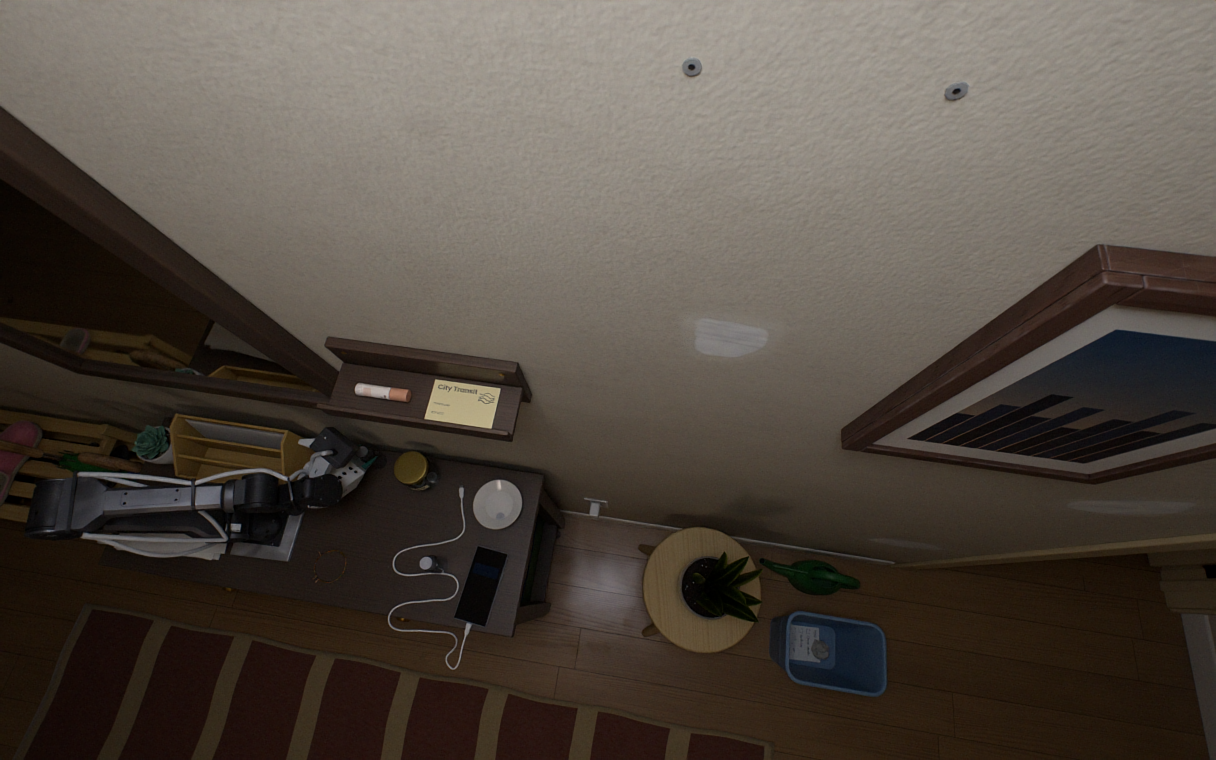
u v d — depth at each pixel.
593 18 0.244
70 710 1.815
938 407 0.533
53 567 1.987
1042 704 1.759
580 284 0.463
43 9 0.286
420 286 0.511
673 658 1.832
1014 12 0.215
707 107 0.279
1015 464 0.653
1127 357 0.396
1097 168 0.276
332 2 0.257
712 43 0.247
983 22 0.221
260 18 0.271
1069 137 0.263
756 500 1.223
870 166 0.298
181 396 1.141
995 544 1.269
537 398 0.776
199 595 1.940
